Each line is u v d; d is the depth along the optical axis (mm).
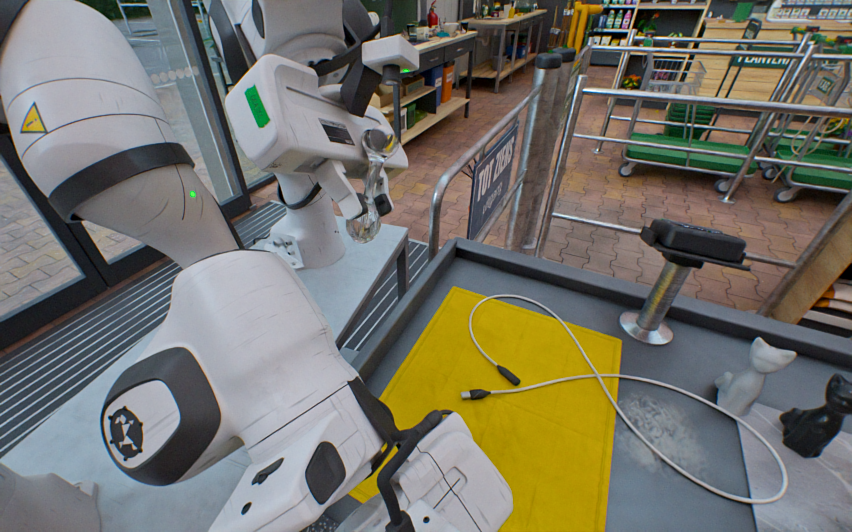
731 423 484
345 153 308
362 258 959
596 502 414
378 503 253
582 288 690
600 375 541
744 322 593
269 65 256
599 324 628
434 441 285
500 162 1329
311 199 833
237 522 179
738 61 4117
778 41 2652
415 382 543
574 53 1704
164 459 234
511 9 5332
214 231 361
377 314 1878
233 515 185
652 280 2052
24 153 277
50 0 299
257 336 233
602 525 396
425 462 266
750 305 1881
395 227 1078
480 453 285
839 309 1596
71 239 1849
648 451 457
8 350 1742
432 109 3925
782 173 2758
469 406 510
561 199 2828
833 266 1512
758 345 454
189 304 246
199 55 2154
